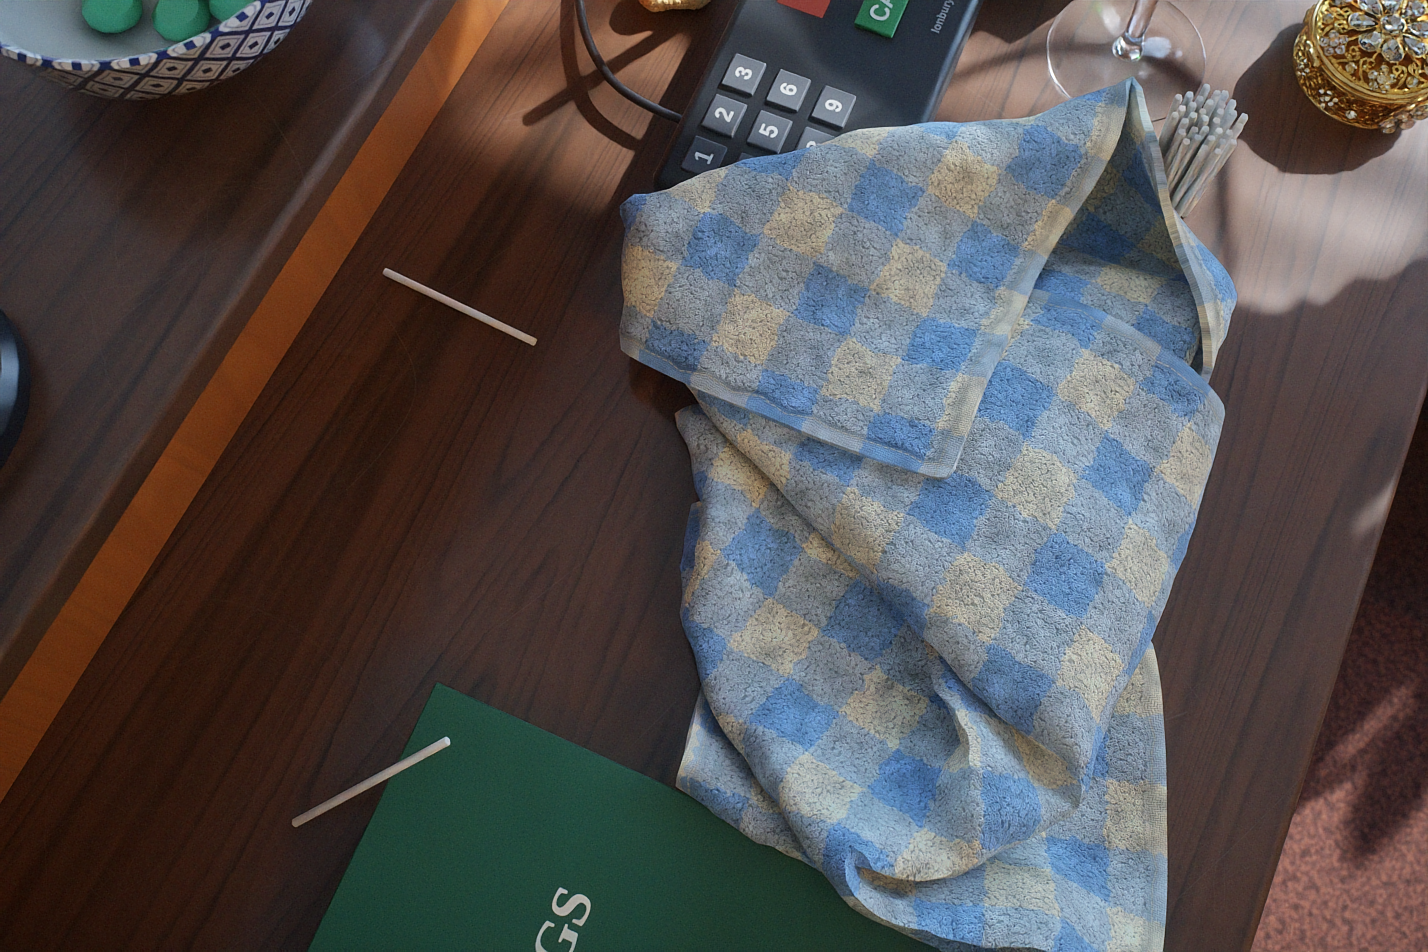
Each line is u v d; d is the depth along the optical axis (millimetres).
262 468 657
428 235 700
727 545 612
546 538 642
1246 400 662
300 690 619
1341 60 695
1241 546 636
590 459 656
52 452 474
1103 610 583
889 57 700
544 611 630
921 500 599
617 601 631
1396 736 1458
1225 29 737
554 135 720
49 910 587
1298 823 1428
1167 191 643
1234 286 683
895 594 587
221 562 641
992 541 588
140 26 525
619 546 640
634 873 569
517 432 661
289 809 600
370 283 691
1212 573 632
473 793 582
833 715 589
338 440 661
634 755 606
